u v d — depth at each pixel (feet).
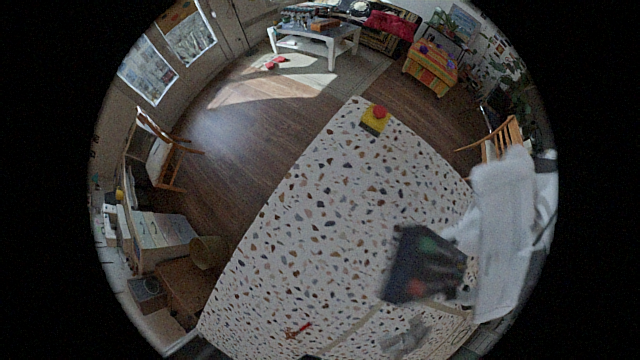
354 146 1.391
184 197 3.746
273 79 4.424
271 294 1.162
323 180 1.340
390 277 0.251
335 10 3.844
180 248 2.489
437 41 3.770
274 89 4.328
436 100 4.309
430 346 0.882
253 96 4.303
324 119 4.084
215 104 4.332
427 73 3.574
